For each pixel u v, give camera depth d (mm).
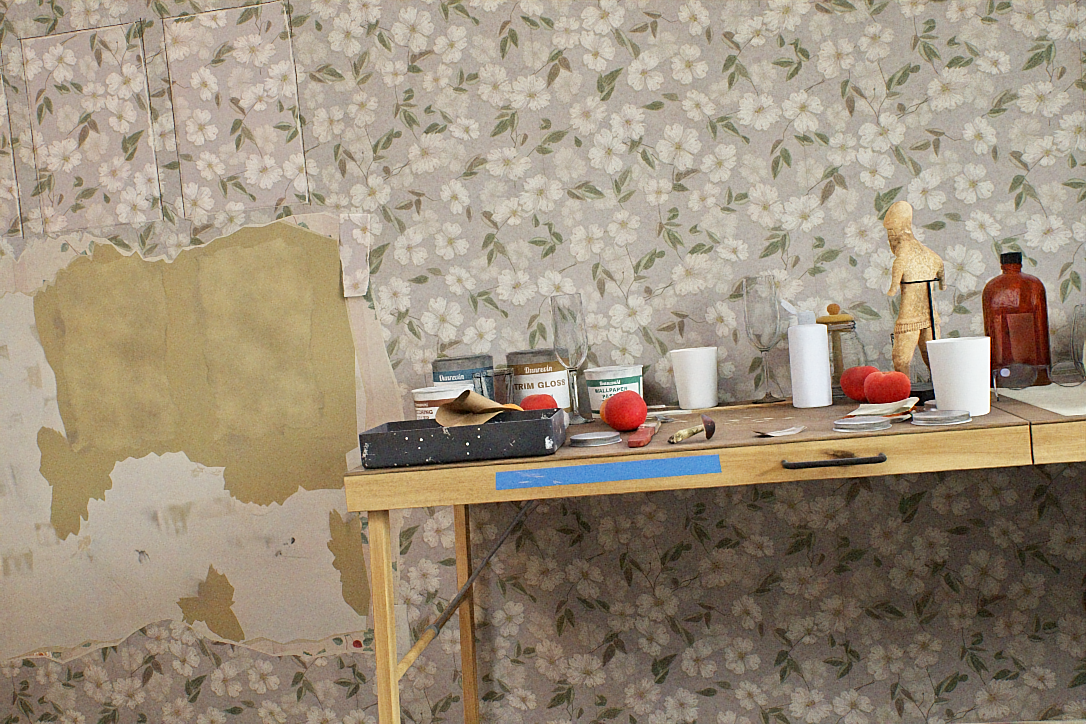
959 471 1965
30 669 2277
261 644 2194
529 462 1479
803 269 1984
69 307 2209
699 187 2002
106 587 2238
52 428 2233
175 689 2229
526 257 2060
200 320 2168
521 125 2045
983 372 1463
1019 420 1389
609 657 2087
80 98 2175
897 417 1478
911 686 2004
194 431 2186
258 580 2186
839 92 1954
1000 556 1964
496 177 2059
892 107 1942
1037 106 1905
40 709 2279
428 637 1762
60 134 2186
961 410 1454
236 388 2166
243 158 2131
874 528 1995
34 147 2198
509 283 2068
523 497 1482
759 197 1987
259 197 2131
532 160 2046
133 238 2178
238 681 2207
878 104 1945
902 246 1658
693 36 1986
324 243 2119
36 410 2236
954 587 1980
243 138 2129
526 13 2030
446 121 2066
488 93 2050
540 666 2109
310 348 2137
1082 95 1893
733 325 2010
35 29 2181
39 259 2212
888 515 1990
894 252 1684
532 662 2111
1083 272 1911
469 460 1505
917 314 1656
